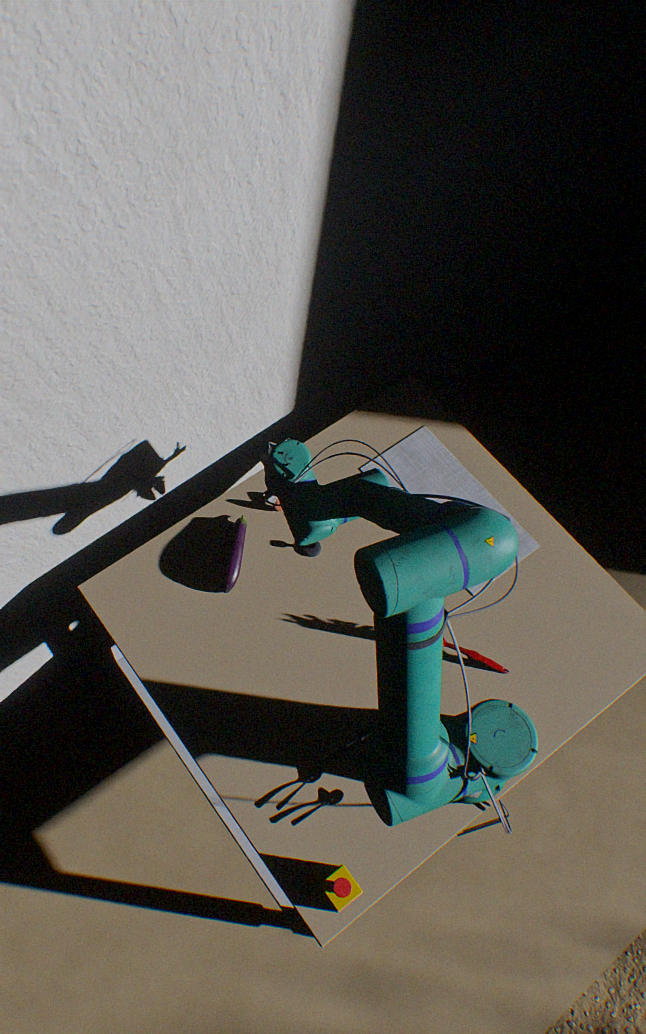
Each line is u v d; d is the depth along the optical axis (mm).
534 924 2539
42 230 1298
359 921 2539
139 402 1868
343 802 1927
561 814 2679
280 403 2360
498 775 1688
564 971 2484
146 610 2130
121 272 1494
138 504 2262
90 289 1475
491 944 2514
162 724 2559
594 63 2037
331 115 1540
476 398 3381
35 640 2516
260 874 2374
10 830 2647
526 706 2028
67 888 2575
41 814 2669
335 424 2379
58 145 1196
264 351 2065
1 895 2565
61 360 1574
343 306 2156
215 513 2252
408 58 1559
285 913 2332
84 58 1116
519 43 1760
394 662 1449
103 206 1343
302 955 2498
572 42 1896
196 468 2327
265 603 2140
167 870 2599
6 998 2444
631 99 2333
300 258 1846
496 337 3174
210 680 2051
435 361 2935
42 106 1130
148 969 2479
